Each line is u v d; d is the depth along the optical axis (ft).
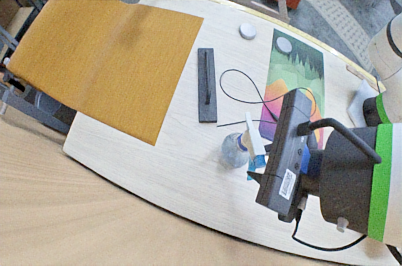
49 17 1.416
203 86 1.691
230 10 2.062
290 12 6.105
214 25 1.979
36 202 0.472
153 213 1.255
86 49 1.867
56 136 2.676
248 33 1.890
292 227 1.399
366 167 0.326
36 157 0.927
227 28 1.969
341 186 0.384
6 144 0.735
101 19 1.967
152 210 1.332
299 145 0.518
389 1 7.886
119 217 0.838
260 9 5.841
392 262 1.197
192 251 0.820
